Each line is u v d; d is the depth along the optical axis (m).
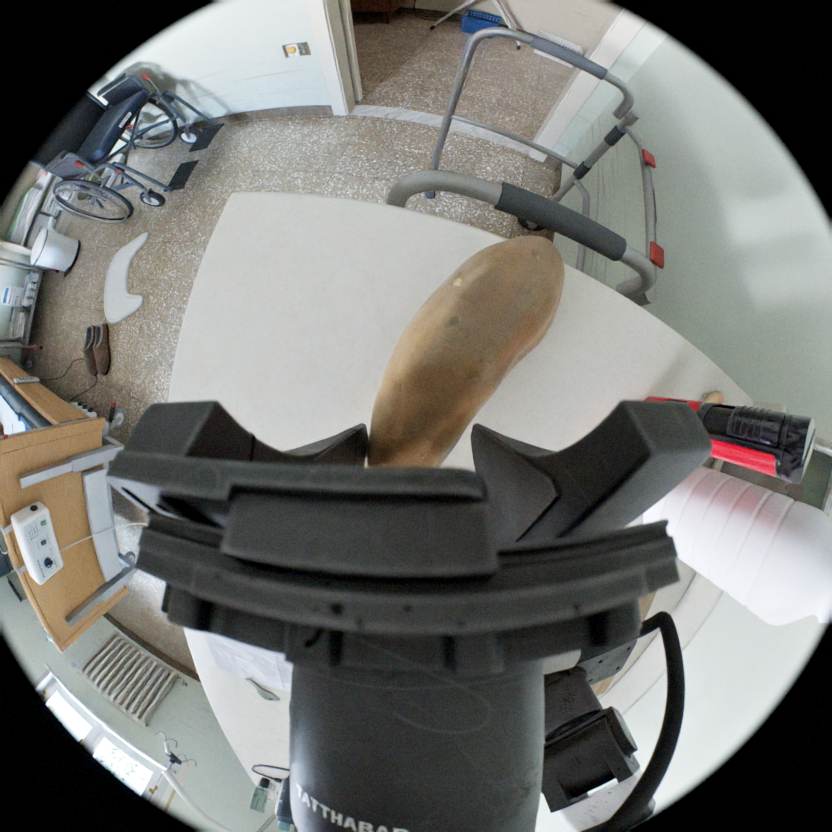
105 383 1.000
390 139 0.912
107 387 1.004
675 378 0.177
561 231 0.253
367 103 0.865
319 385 0.169
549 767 0.093
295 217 0.154
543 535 0.067
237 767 0.682
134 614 1.212
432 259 0.162
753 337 0.188
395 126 0.899
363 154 0.921
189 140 0.775
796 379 0.121
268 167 0.906
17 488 0.312
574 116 0.586
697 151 0.198
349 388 0.170
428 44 0.765
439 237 0.160
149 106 0.449
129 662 0.921
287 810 0.160
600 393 0.176
